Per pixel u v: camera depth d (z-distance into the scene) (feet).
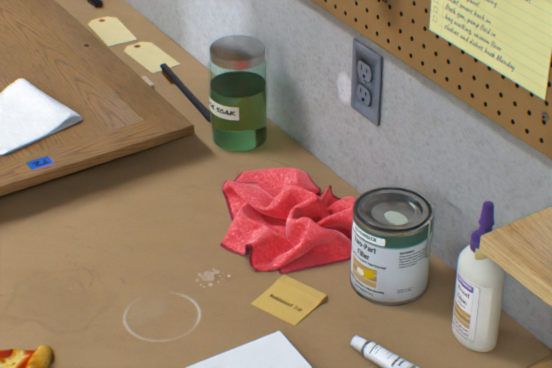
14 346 5.265
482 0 4.789
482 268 5.004
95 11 7.985
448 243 5.682
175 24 7.561
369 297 5.496
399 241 5.284
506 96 4.850
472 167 5.335
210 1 7.039
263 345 5.195
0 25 7.439
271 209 5.947
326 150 6.408
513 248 3.825
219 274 5.675
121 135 6.346
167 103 6.620
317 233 5.687
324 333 5.328
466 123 5.274
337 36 5.966
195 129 6.752
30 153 6.233
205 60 7.342
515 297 5.356
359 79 5.878
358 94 5.915
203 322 5.391
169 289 5.584
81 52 7.112
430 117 5.494
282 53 6.497
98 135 6.346
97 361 5.183
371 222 5.320
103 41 7.626
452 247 5.663
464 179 5.414
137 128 6.404
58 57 7.096
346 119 6.134
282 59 6.517
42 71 6.955
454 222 5.586
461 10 4.923
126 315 5.433
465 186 5.424
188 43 7.479
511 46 4.723
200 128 6.761
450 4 4.973
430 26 5.136
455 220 5.574
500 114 4.918
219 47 6.356
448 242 5.679
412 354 5.214
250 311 5.453
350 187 6.272
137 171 6.402
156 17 7.779
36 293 5.564
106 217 6.057
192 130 6.447
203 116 6.869
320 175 6.366
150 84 6.922
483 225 4.947
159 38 7.665
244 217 5.924
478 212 5.399
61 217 6.058
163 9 7.648
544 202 4.981
